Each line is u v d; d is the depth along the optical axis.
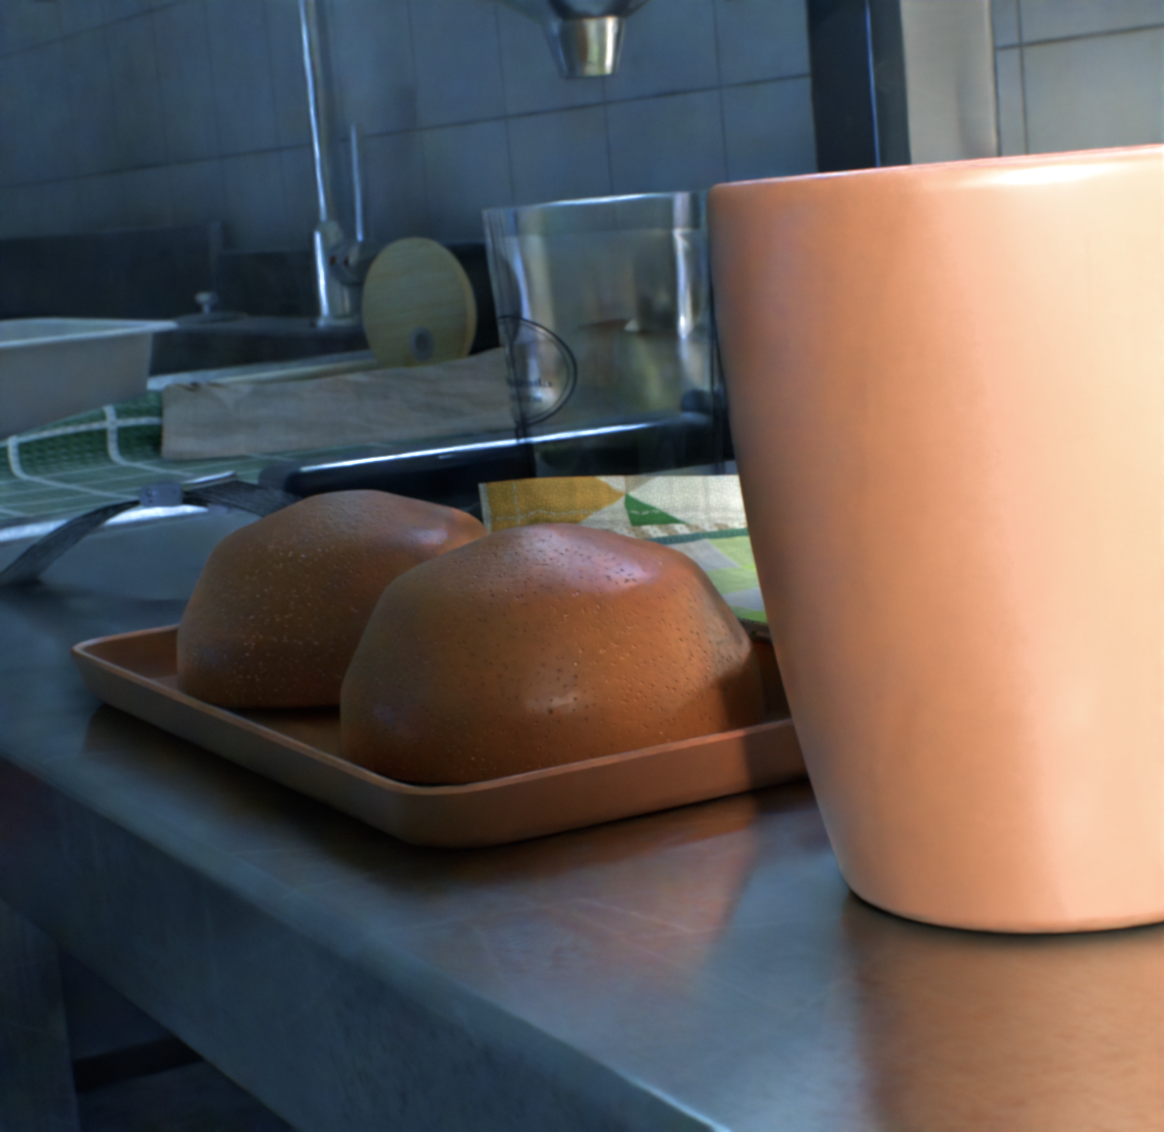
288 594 0.490
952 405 0.302
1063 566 0.304
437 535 0.501
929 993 0.306
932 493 0.306
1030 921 0.322
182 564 0.736
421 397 1.115
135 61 2.528
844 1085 0.278
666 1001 0.312
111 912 0.455
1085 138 1.272
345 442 1.050
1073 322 0.297
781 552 0.328
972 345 0.300
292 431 1.070
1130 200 0.295
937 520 0.307
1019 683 0.310
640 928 0.343
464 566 0.430
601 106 1.704
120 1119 2.259
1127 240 0.296
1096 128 1.263
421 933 0.349
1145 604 0.306
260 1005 0.388
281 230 2.250
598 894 0.361
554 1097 0.297
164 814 0.432
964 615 0.309
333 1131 0.367
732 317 0.327
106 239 2.607
